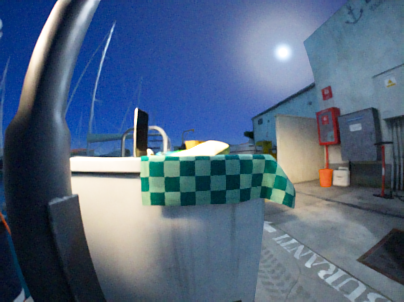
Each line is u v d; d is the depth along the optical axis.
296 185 2.416
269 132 7.675
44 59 0.129
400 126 1.076
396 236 0.448
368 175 1.567
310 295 0.347
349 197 1.314
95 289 0.165
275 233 0.911
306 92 4.765
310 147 2.705
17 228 0.095
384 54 1.096
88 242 0.272
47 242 0.117
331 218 0.946
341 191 1.607
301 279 0.443
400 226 0.509
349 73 1.751
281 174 0.329
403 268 0.259
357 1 1.159
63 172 0.163
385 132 1.296
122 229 0.292
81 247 0.169
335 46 1.877
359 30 1.334
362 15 1.188
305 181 2.642
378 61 1.212
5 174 0.097
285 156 2.581
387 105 1.132
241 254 0.335
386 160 1.289
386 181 1.269
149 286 0.289
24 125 0.112
